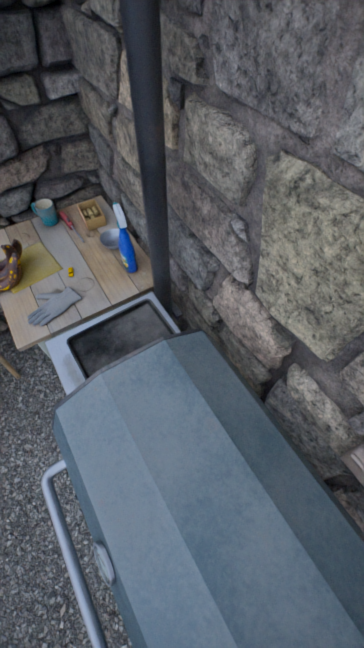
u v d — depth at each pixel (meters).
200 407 0.585
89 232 1.356
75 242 1.320
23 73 1.105
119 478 0.538
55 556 1.318
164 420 0.570
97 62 0.936
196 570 0.451
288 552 0.463
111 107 1.015
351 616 0.426
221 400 0.610
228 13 0.453
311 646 0.408
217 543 0.468
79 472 0.572
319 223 0.479
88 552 1.332
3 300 1.144
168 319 0.985
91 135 1.333
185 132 0.702
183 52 0.572
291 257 0.573
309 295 0.582
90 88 1.109
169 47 0.596
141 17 0.477
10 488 1.462
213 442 0.550
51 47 1.059
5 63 1.026
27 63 1.060
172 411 0.580
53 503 0.633
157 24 0.495
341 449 0.715
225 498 0.502
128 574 0.484
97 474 0.556
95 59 0.936
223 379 0.654
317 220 0.480
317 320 0.596
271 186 0.525
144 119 0.604
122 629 1.199
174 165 0.834
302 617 0.423
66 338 0.942
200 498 0.501
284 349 0.777
